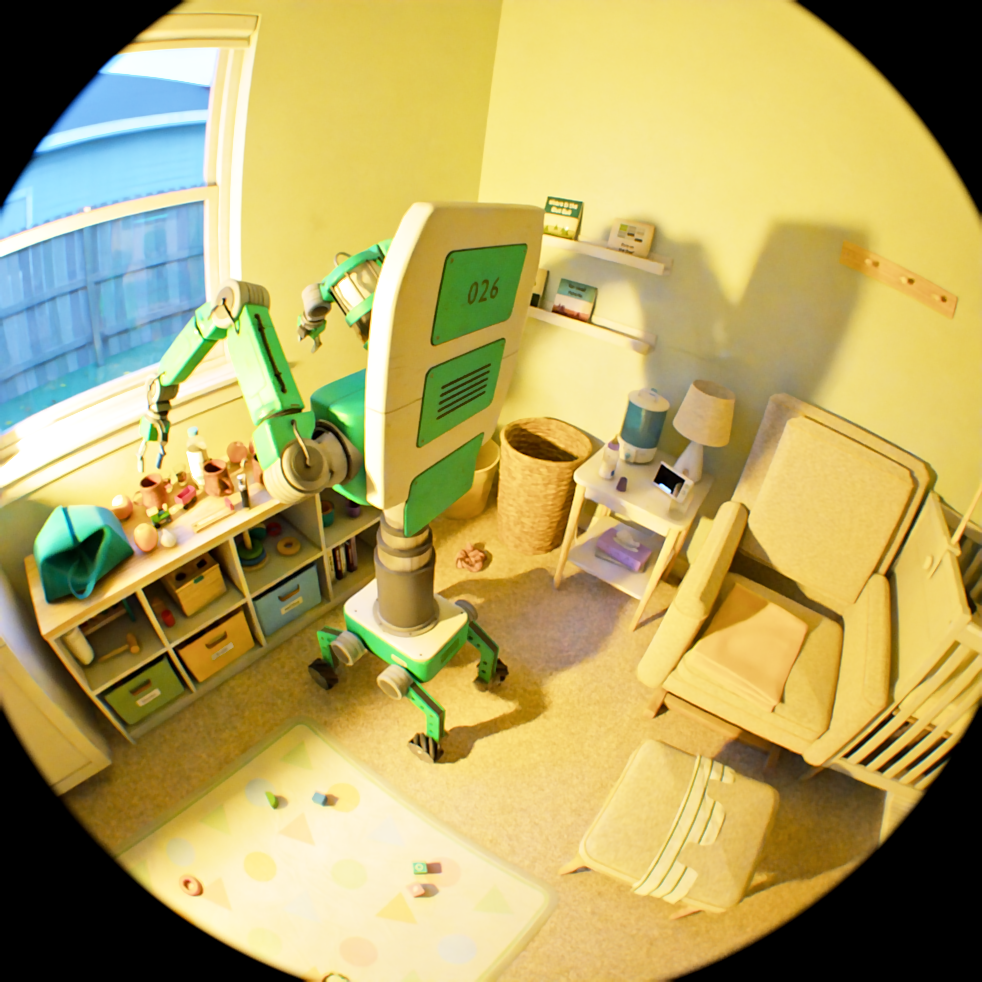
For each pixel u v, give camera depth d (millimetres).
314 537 1642
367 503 989
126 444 1218
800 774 1253
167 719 1236
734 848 772
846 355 1394
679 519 1595
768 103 1174
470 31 1508
